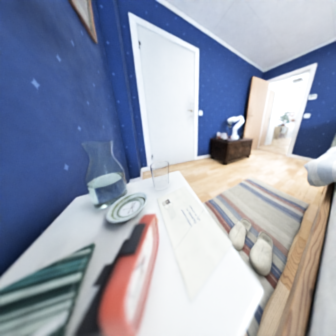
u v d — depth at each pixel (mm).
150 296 130
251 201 928
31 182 212
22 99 214
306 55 1924
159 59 1285
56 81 306
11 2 215
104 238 195
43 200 231
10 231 174
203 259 166
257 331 341
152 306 123
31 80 236
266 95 2562
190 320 115
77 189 338
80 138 385
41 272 140
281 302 402
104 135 606
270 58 2161
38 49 261
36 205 216
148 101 1323
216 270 154
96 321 97
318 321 155
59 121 299
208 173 1461
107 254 171
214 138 2020
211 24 1449
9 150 184
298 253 558
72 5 423
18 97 207
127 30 1064
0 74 184
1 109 180
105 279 123
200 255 171
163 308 122
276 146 3455
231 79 2055
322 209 449
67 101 341
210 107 1918
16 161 192
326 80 1748
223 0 1168
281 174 1464
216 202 905
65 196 289
